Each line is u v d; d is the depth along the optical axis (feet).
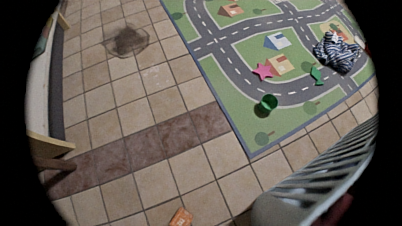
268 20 1.995
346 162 0.734
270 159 1.383
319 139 1.441
